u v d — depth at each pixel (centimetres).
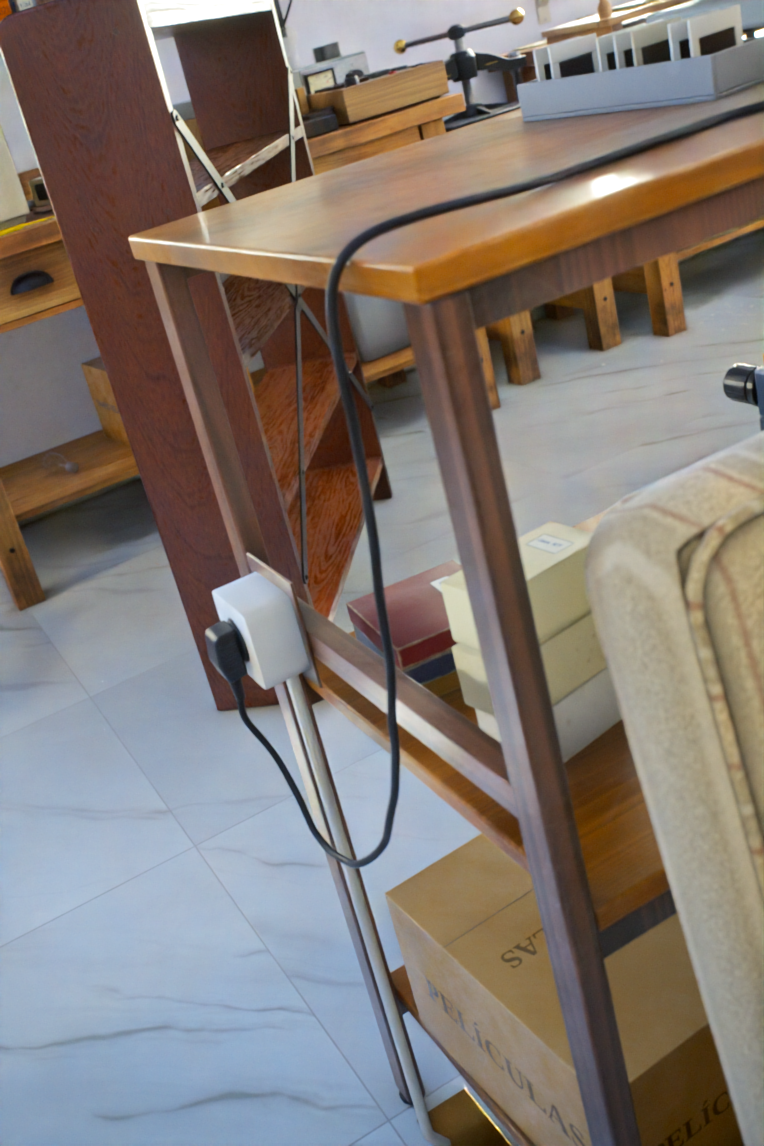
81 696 231.8
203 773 195.5
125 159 173.5
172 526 198.3
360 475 65.1
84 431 339.9
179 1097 135.1
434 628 95.2
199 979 151.7
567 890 68.4
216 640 93.6
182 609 257.1
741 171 61.0
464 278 55.3
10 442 331.5
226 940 157.1
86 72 169.3
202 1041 142.0
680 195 59.6
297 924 156.4
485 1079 105.5
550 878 68.5
